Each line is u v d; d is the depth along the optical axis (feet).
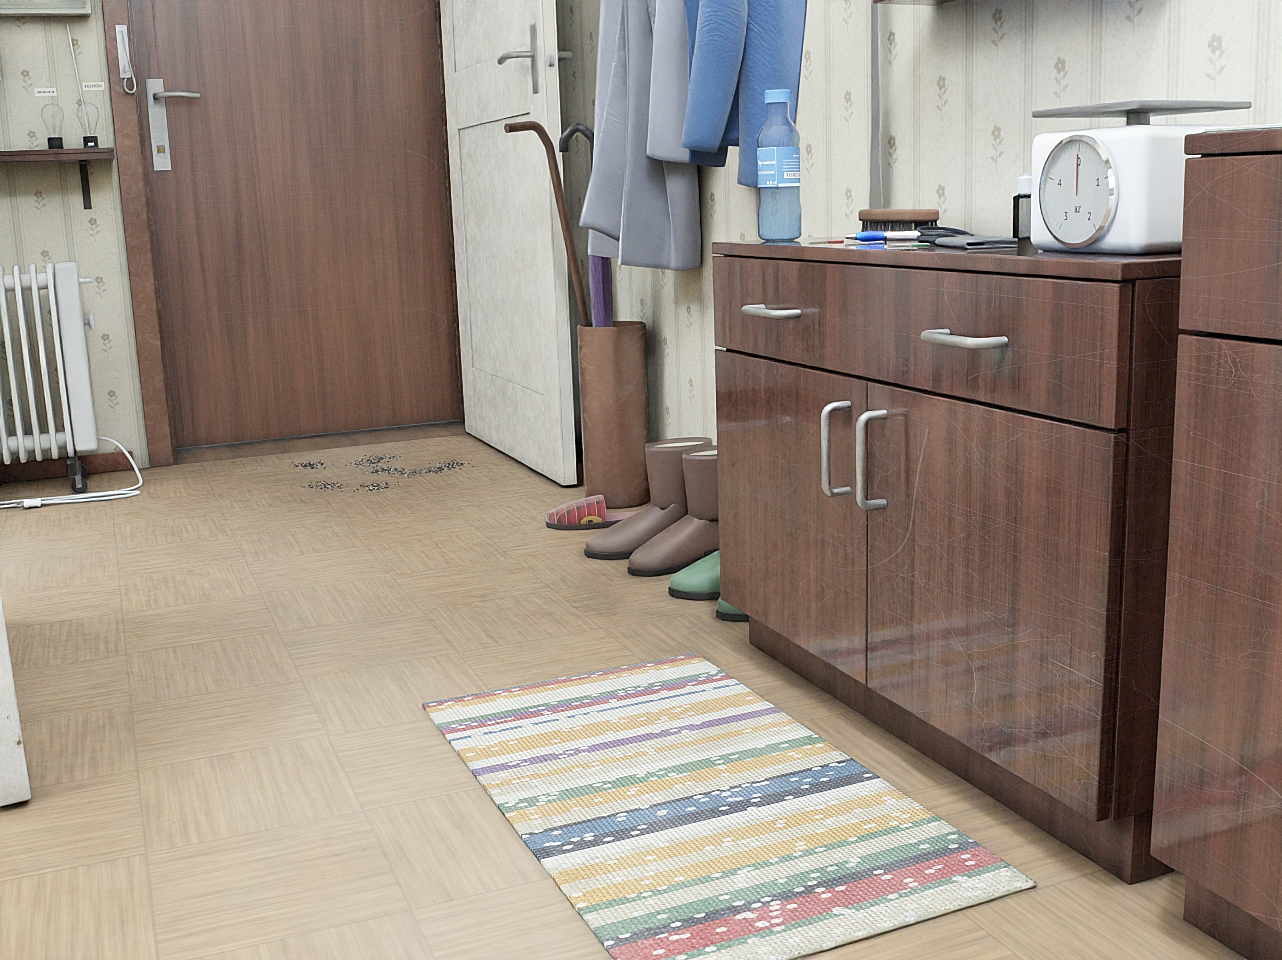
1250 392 3.491
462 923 4.320
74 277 11.116
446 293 13.786
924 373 4.894
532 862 4.710
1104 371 4.005
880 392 5.188
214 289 12.882
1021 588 4.500
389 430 13.757
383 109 13.200
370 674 6.665
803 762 5.416
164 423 12.278
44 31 11.331
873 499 5.324
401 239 13.504
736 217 8.565
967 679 4.854
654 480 8.689
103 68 11.569
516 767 5.468
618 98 8.742
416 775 5.465
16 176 11.453
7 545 9.549
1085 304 4.049
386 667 6.759
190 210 12.665
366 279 13.439
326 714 6.156
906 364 4.998
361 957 4.137
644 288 10.119
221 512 10.366
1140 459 4.055
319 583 8.312
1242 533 3.570
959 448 4.744
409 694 6.375
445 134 13.387
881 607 5.358
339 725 6.020
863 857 4.620
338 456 12.518
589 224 8.787
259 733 5.954
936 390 4.836
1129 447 4.033
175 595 8.154
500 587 8.092
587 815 5.019
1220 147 3.488
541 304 10.742
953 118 6.331
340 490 11.015
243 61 12.607
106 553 9.227
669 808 5.052
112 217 11.820
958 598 4.852
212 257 12.821
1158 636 4.219
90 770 5.602
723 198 8.707
